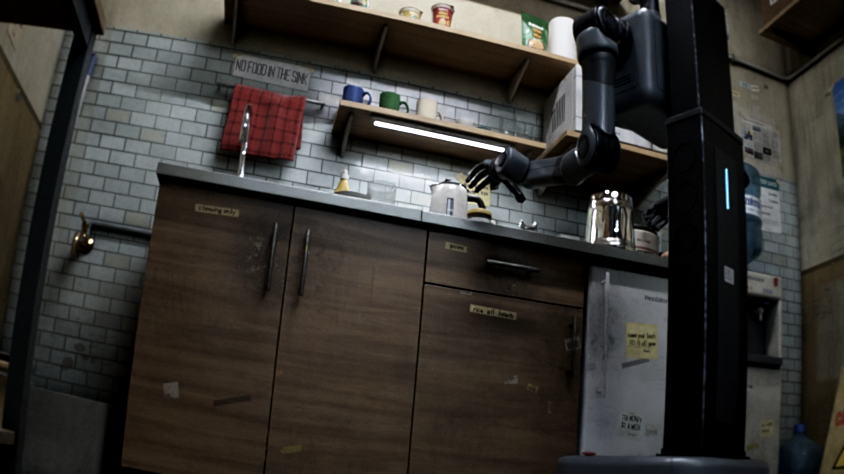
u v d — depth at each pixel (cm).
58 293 240.8
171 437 188.3
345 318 206.3
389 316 209.3
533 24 288.3
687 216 160.4
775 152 327.0
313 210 210.8
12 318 234.7
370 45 282.9
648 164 269.8
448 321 212.9
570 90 269.0
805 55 325.2
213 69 271.4
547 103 291.9
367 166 277.2
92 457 187.3
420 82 289.8
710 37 174.7
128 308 245.9
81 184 250.7
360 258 211.0
